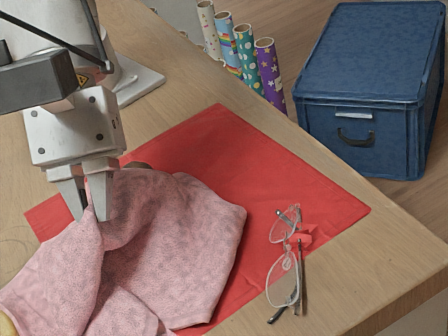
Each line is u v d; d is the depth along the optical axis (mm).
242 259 552
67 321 495
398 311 497
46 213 670
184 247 555
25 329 519
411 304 502
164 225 559
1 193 722
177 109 775
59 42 460
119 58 902
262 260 545
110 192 519
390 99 1645
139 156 713
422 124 1709
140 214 561
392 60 1791
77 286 499
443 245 511
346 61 1844
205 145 700
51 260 518
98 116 497
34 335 520
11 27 498
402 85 1682
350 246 535
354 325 475
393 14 2003
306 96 1753
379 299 485
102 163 498
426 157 1872
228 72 817
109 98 511
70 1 494
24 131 822
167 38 940
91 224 500
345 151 1858
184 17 1621
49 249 530
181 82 825
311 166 628
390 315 494
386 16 2003
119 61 895
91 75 515
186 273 541
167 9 1585
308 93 1758
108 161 499
